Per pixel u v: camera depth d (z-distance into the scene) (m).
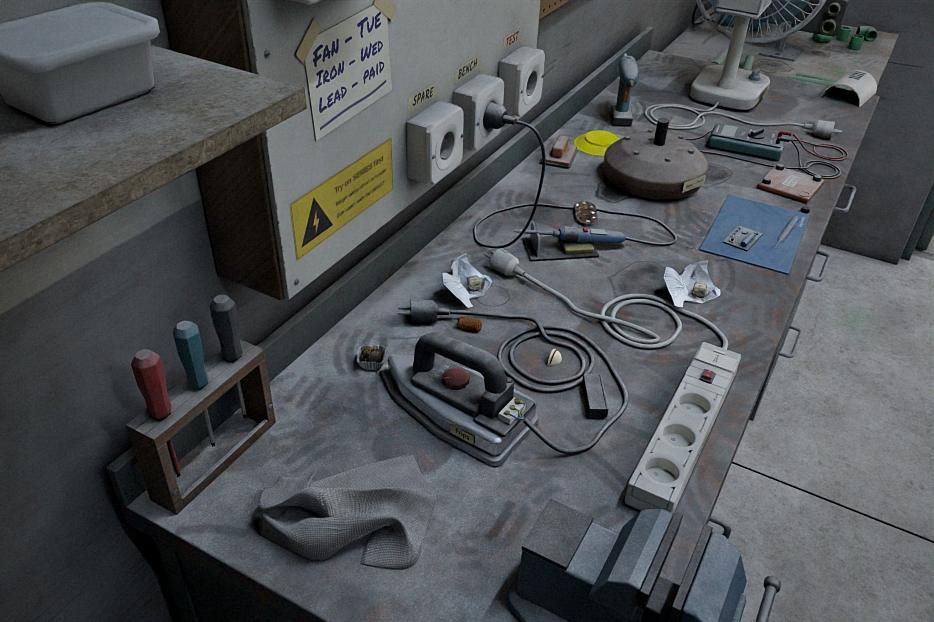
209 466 0.969
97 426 0.884
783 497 2.057
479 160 1.529
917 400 2.362
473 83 1.142
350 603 0.829
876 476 2.124
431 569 0.864
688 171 1.492
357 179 0.977
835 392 2.378
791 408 2.318
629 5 2.011
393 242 1.266
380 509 0.910
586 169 1.611
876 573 1.887
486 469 0.978
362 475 0.962
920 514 2.029
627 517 0.927
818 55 2.344
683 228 1.441
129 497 0.916
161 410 0.847
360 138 0.955
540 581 0.791
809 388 2.388
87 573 0.948
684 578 0.706
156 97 0.608
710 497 0.954
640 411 1.066
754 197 1.539
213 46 0.772
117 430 0.913
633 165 1.498
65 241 0.770
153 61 0.665
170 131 0.563
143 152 0.537
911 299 2.764
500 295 1.263
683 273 1.295
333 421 1.034
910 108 2.639
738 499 2.046
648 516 0.767
